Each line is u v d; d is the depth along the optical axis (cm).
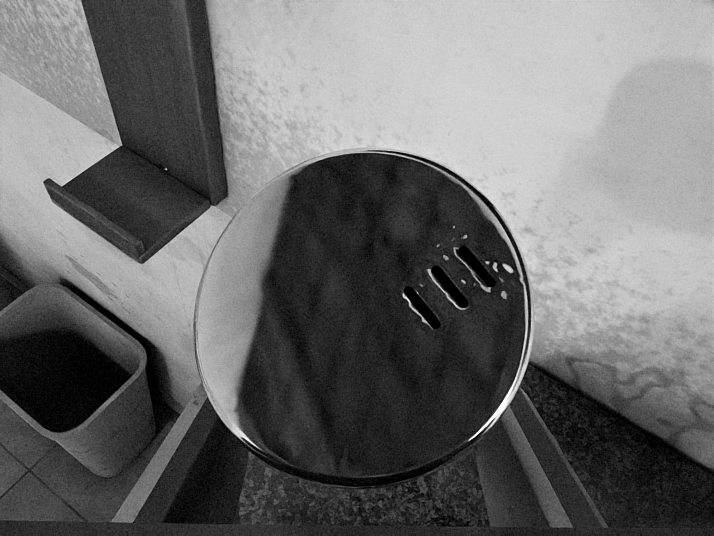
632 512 43.7
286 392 8.6
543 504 8.7
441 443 8.1
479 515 42.7
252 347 9.0
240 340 9.1
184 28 45.5
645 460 46.1
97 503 127.5
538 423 11.1
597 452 46.1
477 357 8.5
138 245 54.2
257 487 42.5
